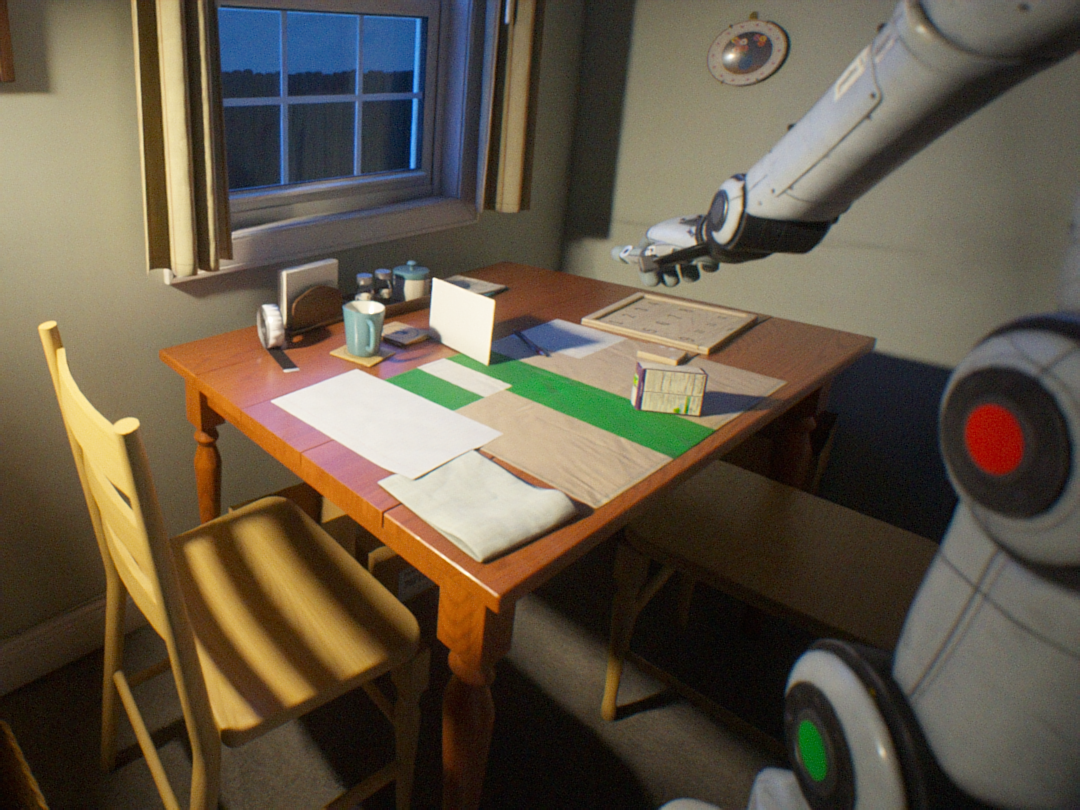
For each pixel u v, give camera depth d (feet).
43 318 4.008
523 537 2.235
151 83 3.851
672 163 5.991
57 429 4.217
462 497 2.491
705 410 3.104
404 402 3.312
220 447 5.005
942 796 1.002
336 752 3.880
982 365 0.918
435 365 3.761
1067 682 0.858
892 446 4.972
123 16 3.889
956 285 4.540
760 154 5.399
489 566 2.136
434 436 2.970
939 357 4.671
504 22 5.355
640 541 3.602
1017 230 4.259
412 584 4.970
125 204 4.150
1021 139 4.183
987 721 0.953
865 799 1.078
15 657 4.347
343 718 4.093
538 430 2.984
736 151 5.543
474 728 2.419
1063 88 4.007
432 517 2.368
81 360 4.208
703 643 4.535
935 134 1.345
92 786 3.743
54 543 4.380
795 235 1.866
